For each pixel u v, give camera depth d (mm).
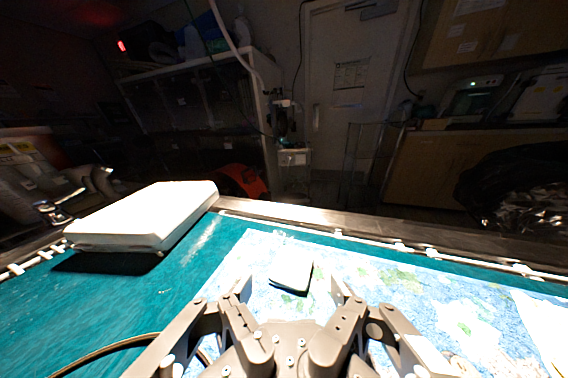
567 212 358
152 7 1859
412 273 173
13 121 1913
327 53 1647
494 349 116
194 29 1305
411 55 1412
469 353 115
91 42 2437
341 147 2134
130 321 153
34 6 1713
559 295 148
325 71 1736
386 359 115
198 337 90
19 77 1920
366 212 1670
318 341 61
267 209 365
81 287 189
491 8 986
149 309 161
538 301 140
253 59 1185
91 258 230
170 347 65
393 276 171
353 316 79
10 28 1839
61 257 236
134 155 3115
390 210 1673
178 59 1425
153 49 1443
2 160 439
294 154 1442
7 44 1832
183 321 80
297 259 191
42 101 2086
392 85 1557
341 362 57
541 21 955
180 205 258
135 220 225
